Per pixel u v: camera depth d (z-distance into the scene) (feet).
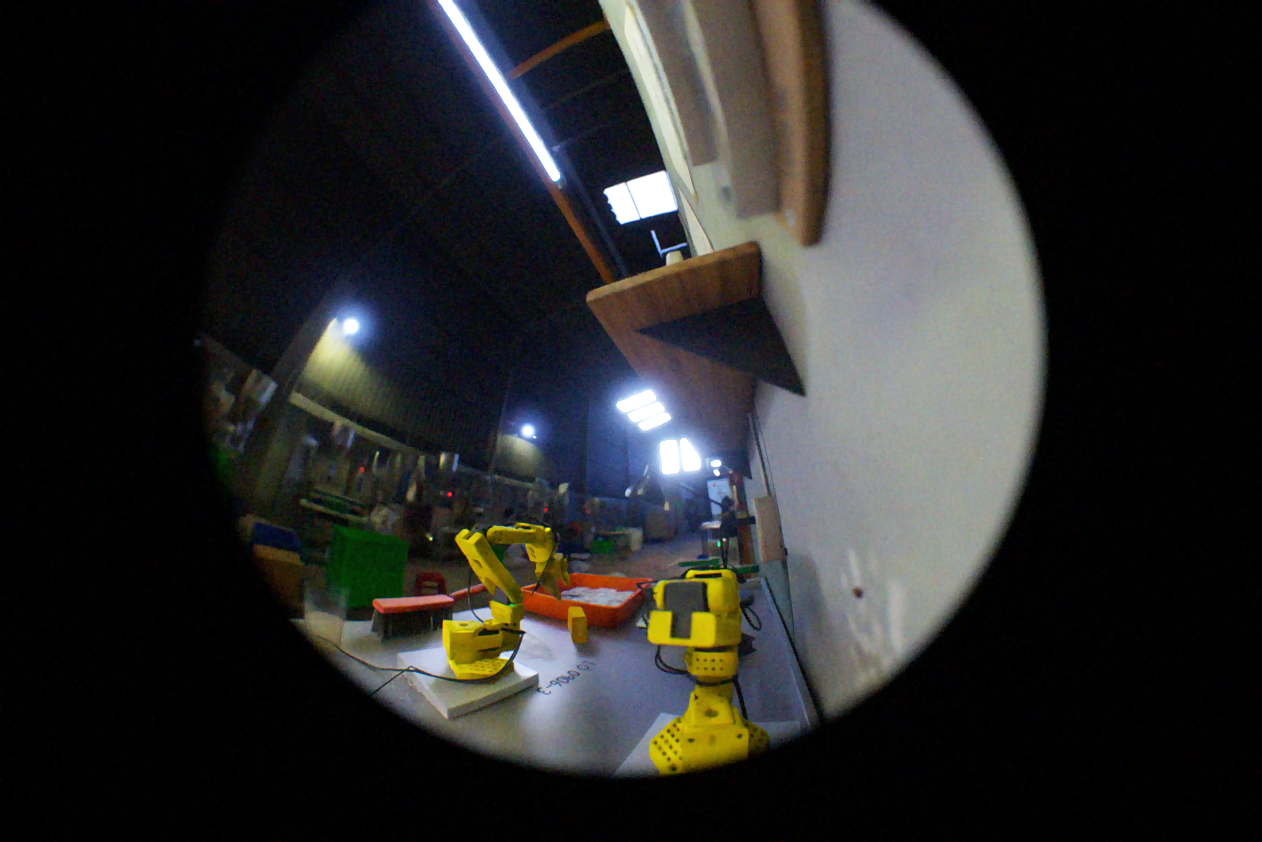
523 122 2.502
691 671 0.484
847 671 0.214
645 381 1.223
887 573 0.203
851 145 0.179
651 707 0.505
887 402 0.242
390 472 11.280
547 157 2.947
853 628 0.252
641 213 19.733
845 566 0.344
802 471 0.662
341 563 3.239
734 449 2.533
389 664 0.443
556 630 1.243
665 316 0.861
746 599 1.491
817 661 0.378
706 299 0.798
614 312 0.842
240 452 3.153
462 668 0.543
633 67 1.573
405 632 0.733
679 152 1.363
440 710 0.312
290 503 4.963
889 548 0.212
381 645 0.540
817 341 0.445
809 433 0.574
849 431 0.357
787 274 0.515
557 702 0.522
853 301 0.288
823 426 0.476
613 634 1.227
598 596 1.953
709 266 0.693
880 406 0.259
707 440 2.143
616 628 1.325
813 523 0.567
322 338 8.822
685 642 0.366
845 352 0.341
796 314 0.526
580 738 0.336
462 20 1.379
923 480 0.167
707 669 0.468
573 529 15.524
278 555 1.968
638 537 22.278
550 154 2.995
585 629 1.155
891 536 0.213
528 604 1.558
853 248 0.253
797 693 0.363
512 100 2.270
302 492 5.638
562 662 0.847
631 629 1.303
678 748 0.244
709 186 0.992
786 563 0.937
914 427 0.189
